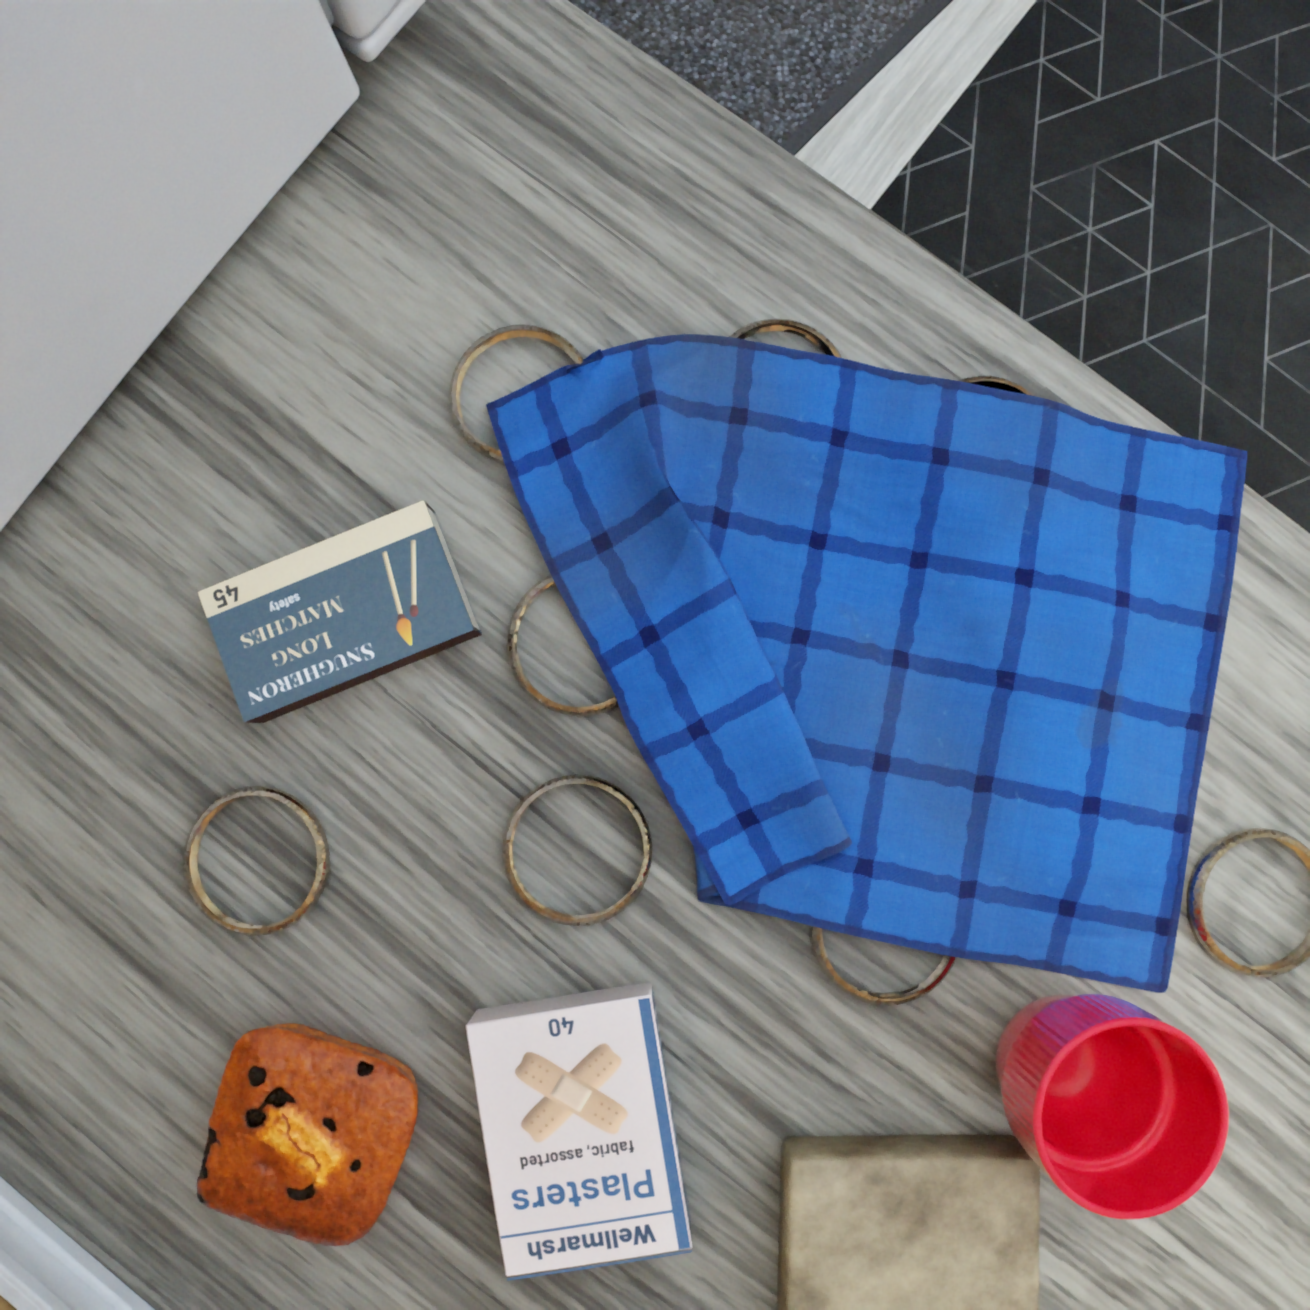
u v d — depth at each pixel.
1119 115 1.470
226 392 0.509
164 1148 0.476
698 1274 0.469
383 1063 0.453
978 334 0.508
